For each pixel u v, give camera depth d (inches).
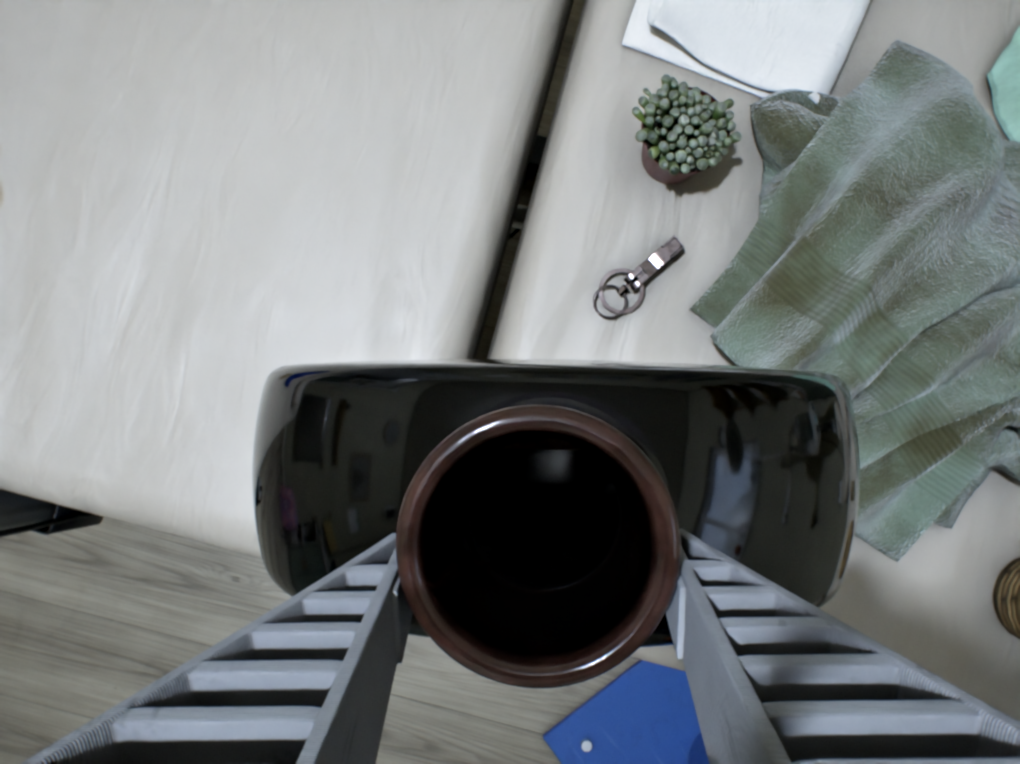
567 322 23.44
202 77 23.57
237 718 3.56
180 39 23.63
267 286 23.23
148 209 23.27
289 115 23.58
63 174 23.26
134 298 23.09
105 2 23.63
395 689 48.69
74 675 48.15
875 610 23.18
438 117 23.72
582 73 24.24
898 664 3.88
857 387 19.97
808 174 21.64
